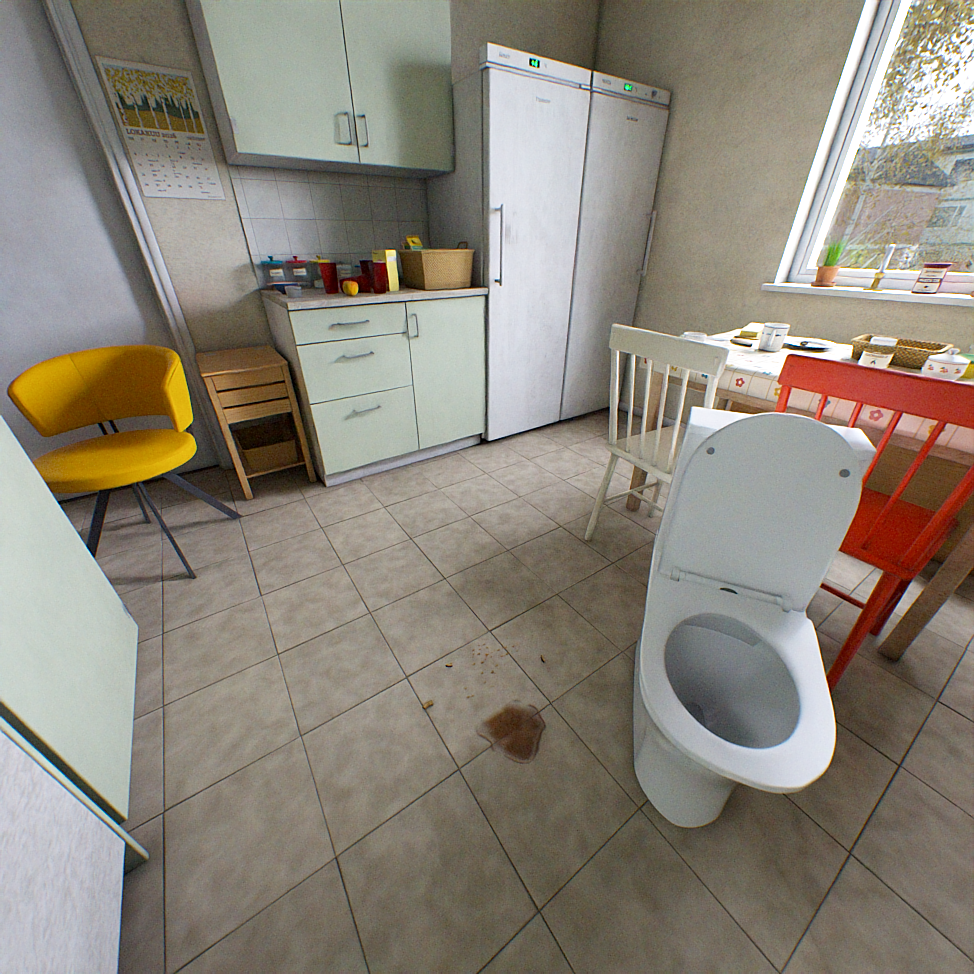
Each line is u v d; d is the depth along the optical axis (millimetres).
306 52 1575
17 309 1700
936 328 1695
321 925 781
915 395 819
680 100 2214
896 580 985
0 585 707
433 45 1784
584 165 2129
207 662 1269
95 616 1009
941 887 821
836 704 1145
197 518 1932
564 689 1188
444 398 2266
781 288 2052
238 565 1650
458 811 935
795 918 785
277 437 2346
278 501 2053
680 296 2522
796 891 818
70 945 586
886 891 817
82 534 1831
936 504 1605
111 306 1850
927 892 815
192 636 1353
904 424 1050
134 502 2052
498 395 2442
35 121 1529
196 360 2047
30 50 1459
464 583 1556
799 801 949
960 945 754
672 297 2564
